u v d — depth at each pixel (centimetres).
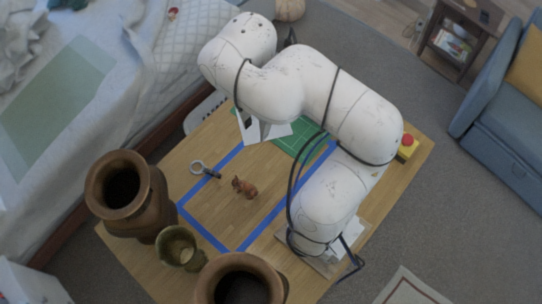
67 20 171.4
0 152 132.2
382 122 41.2
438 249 177.5
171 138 205.0
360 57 234.8
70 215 151.6
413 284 168.6
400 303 164.6
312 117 46.3
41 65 155.9
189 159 102.8
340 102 42.8
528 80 162.2
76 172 143.0
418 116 214.8
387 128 41.3
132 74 148.8
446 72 232.6
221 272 62.7
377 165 45.9
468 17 179.3
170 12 167.0
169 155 103.2
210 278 61.0
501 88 173.7
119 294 164.0
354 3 261.2
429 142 106.6
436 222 184.4
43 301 114.9
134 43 151.4
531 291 162.8
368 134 41.8
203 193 98.3
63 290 147.2
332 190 46.5
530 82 161.7
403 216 186.1
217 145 104.9
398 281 169.5
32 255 143.0
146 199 72.4
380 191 99.3
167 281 87.1
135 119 158.6
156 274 87.7
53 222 141.3
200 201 97.2
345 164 48.2
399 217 185.9
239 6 196.8
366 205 97.4
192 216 95.3
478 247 177.2
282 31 244.2
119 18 169.0
